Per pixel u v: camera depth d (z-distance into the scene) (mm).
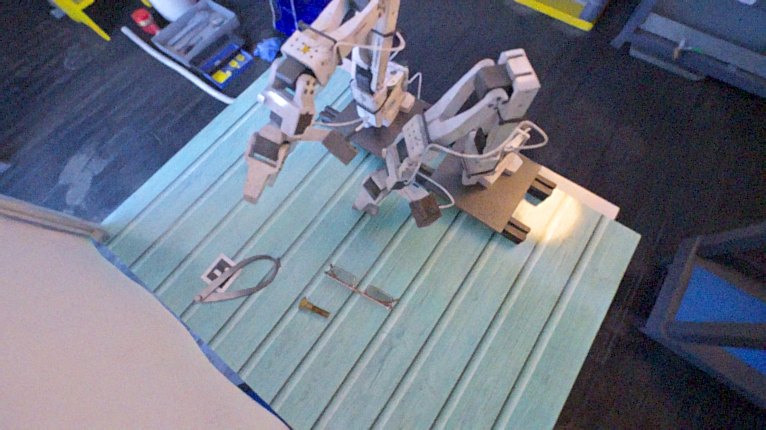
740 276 1121
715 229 1367
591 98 1645
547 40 1805
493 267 514
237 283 520
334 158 601
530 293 497
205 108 1715
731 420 1114
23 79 1845
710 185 1442
